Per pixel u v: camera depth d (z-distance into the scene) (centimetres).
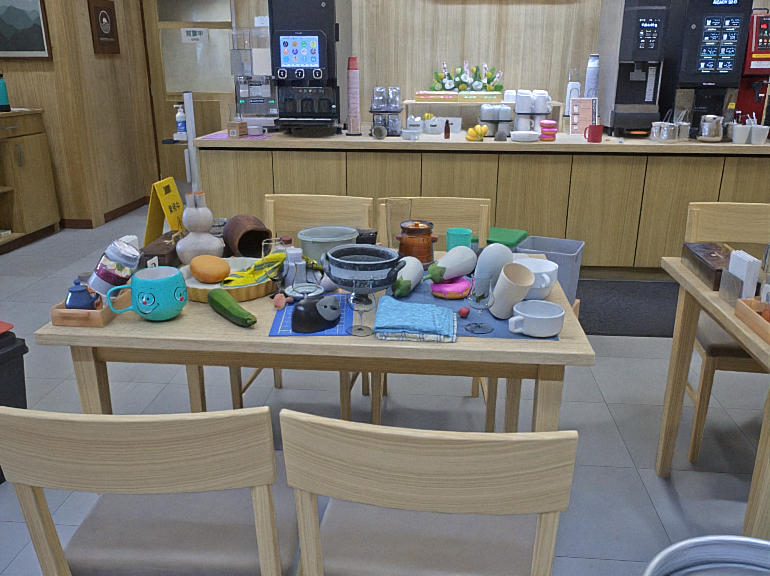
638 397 267.6
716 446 233.3
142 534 124.0
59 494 206.7
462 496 93.7
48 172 509.2
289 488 137.5
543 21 458.3
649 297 380.8
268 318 152.3
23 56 497.2
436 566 116.2
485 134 401.7
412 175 399.8
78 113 511.1
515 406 211.8
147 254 181.7
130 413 254.6
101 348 151.2
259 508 104.1
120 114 577.3
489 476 91.8
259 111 442.2
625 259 404.6
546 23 458.6
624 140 399.2
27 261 449.5
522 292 144.6
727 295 162.4
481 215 245.6
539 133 410.4
